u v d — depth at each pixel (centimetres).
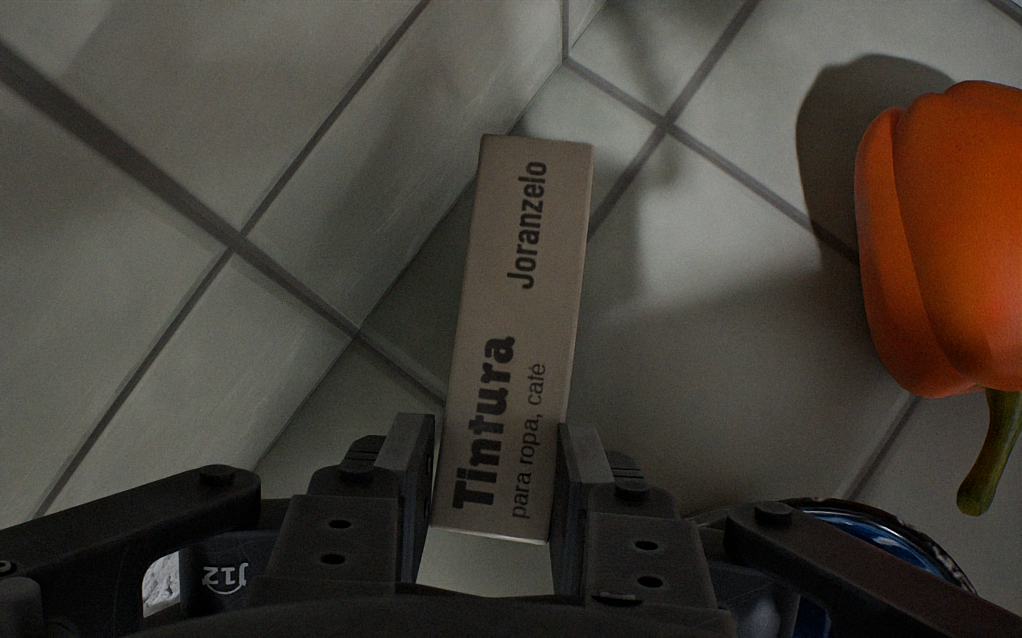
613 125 26.9
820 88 25.6
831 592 9.2
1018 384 17.6
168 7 11.1
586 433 15.2
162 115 12.5
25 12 9.1
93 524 10.4
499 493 15.9
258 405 24.2
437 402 26.9
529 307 16.2
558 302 16.1
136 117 12.1
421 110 20.4
